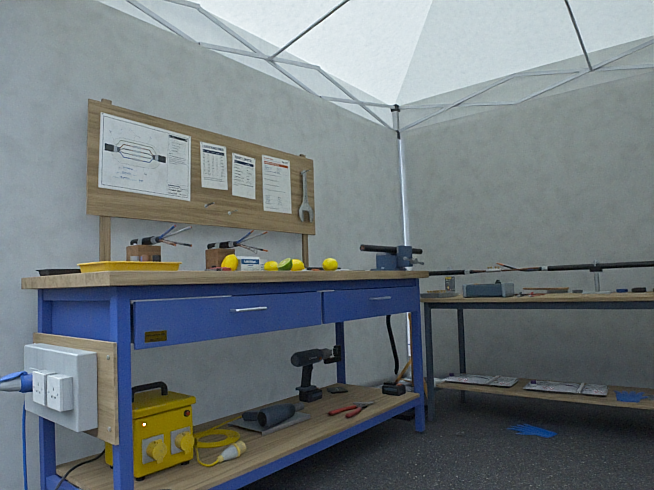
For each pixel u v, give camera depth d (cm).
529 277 321.4
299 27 279.8
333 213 313.6
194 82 231.9
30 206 169.8
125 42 203.5
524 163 325.9
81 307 145.8
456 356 352.3
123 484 122.5
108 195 184.7
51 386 125.1
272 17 266.4
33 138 171.9
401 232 380.9
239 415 220.9
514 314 326.9
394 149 383.7
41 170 173.6
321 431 193.4
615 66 294.3
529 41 307.5
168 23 225.5
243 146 243.0
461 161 355.0
